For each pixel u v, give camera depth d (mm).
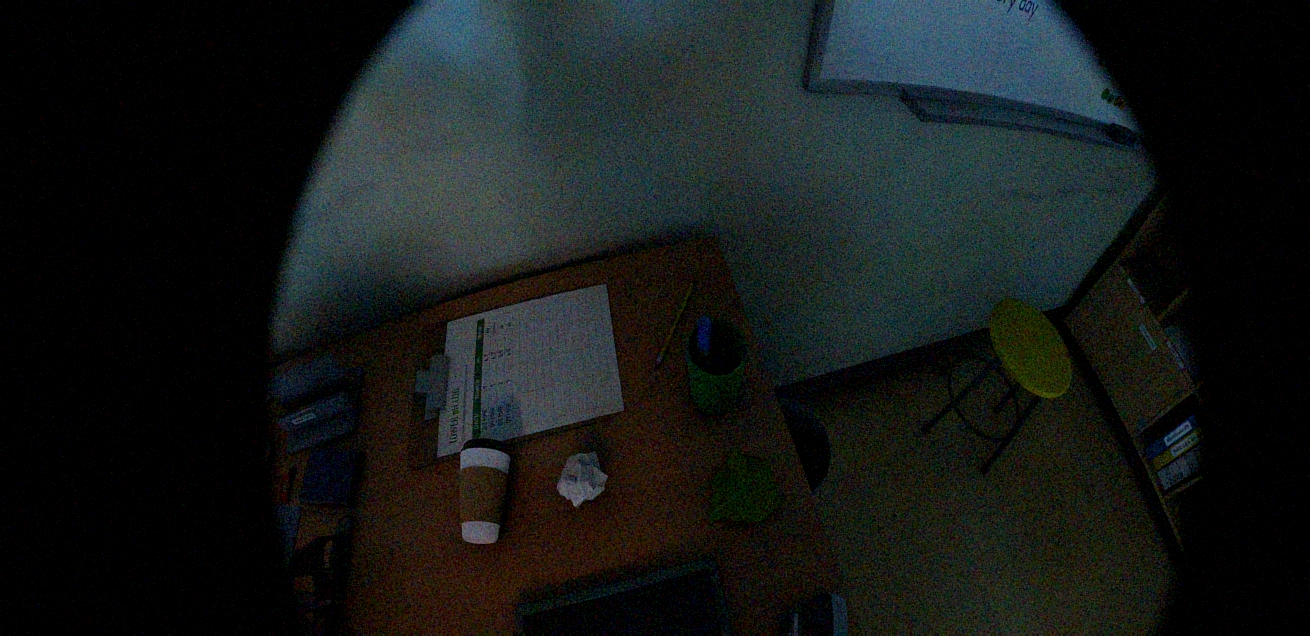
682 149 634
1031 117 727
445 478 499
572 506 505
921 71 619
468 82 432
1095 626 1201
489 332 602
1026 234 1166
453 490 494
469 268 648
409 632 409
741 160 686
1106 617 1216
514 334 604
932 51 591
